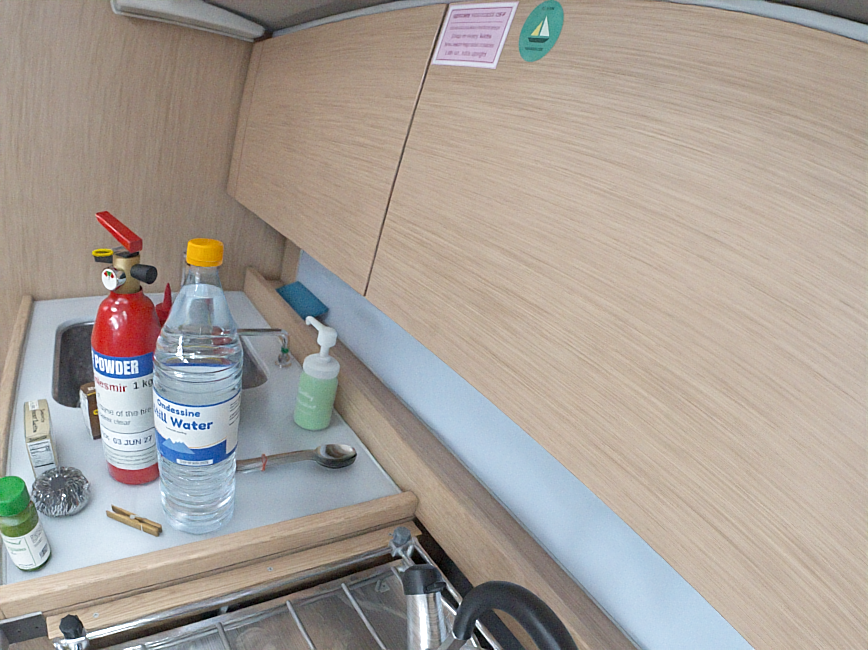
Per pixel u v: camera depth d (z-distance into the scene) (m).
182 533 0.492
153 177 0.795
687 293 0.250
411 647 0.371
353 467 0.677
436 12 0.346
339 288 0.911
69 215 0.735
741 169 0.203
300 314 0.944
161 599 0.439
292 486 0.608
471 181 0.366
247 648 0.460
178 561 0.443
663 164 0.239
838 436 0.195
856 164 0.153
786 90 0.167
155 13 0.545
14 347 0.622
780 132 0.179
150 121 0.714
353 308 0.880
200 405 0.395
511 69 0.304
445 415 0.720
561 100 0.280
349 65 0.473
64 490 0.440
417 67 0.384
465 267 0.393
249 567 0.509
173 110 0.725
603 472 0.322
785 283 0.202
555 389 0.344
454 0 0.367
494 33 0.305
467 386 0.671
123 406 0.448
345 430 0.744
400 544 0.565
